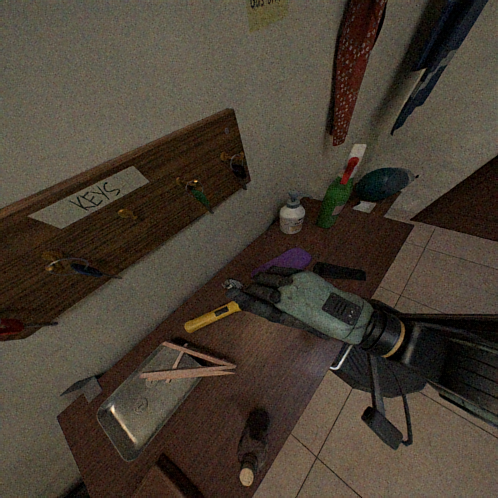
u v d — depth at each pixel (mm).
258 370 303
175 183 198
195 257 343
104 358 323
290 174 431
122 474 249
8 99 101
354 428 807
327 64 286
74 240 158
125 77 130
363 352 783
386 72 488
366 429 800
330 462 756
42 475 426
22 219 125
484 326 388
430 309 1060
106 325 274
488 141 857
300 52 232
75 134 128
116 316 278
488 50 654
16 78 99
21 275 144
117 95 132
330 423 826
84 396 313
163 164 175
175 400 290
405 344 163
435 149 990
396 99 747
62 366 258
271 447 246
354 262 403
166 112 162
